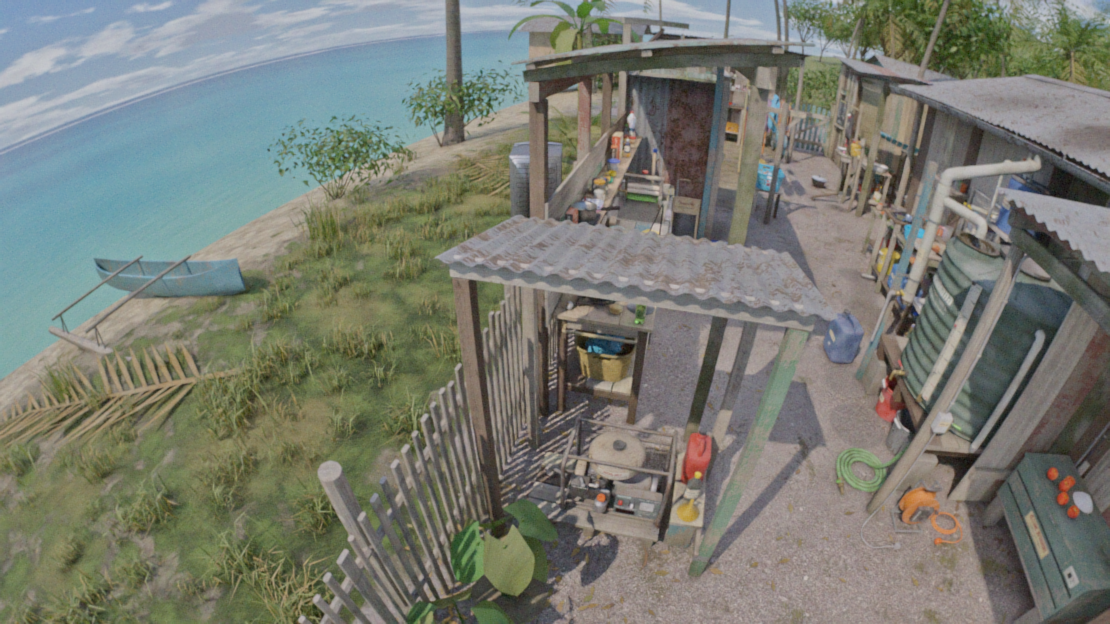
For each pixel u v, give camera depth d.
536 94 2.099
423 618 1.544
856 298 4.699
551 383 3.602
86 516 2.083
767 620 2.007
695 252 1.898
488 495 2.285
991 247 2.304
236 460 2.736
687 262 1.690
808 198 7.441
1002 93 3.375
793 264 1.844
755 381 3.607
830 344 3.810
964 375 1.812
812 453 2.957
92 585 1.660
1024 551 1.728
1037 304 1.824
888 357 3.122
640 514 2.380
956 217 3.927
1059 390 1.782
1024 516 1.829
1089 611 1.262
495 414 2.572
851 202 6.930
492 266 1.526
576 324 2.924
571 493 2.432
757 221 6.392
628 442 2.431
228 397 3.006
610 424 2.499
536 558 1.977
